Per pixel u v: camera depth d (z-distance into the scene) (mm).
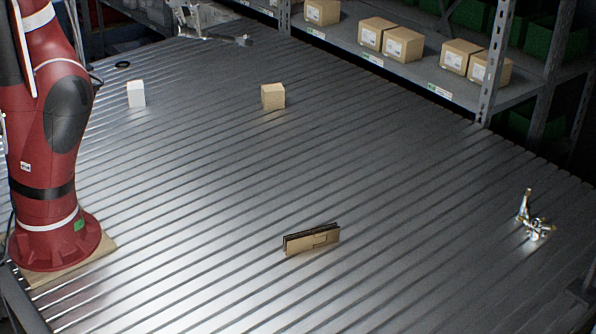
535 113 2082
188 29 1490
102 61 2099
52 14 1200
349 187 1485
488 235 1338
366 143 1644
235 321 1177
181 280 1255
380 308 1197
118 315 1187
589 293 1171
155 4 3460
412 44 2038
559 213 1394
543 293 1194
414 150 1607
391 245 1325
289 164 1566
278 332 1151
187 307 1197
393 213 1408
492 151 1602
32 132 1115
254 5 2576
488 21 2251
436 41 2230
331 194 1474
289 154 1602
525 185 1480
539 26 2062
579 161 3187
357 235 1359
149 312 1189
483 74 1919
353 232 1356
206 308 1194
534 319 1158
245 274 1263
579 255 1295
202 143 1654
